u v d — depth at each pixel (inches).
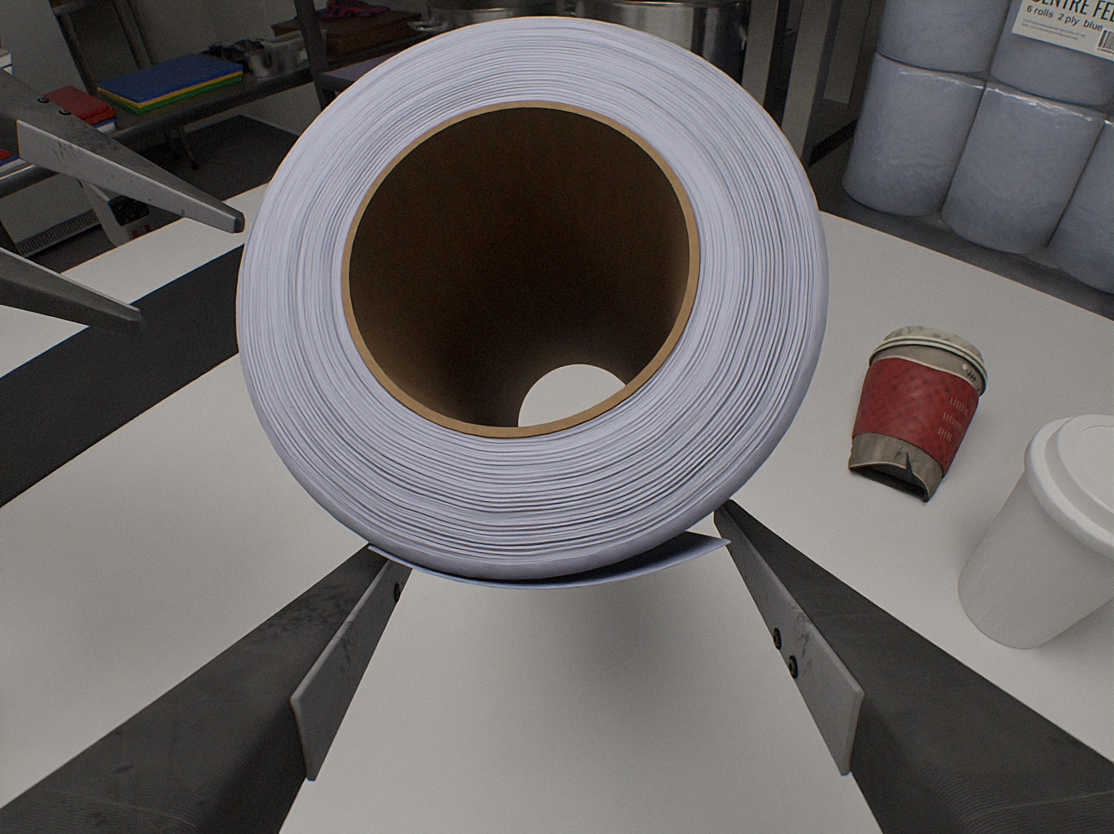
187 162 120.30
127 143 51.43
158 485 18.16
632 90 3.99
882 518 16.24
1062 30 21.69
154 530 16.89
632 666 13.68
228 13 109.52
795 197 3.74
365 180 4.06
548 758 12.28
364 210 4.00
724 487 3.48
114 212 72.20
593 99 4.01
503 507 3.56
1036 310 22.99
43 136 6.34
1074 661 12.80
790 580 3.87
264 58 58.47
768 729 12.45
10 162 46.13
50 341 24.32
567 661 13.84
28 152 6.48
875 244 26.99
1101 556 10.11
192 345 23.21
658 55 4.03
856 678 2.81
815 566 4.05
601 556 3.48
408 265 4.91
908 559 15.25
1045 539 11.05
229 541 16.57
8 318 25.98
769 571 4.06
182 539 16.64
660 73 4.00
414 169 4.23
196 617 14.84
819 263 3.65
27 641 14.24
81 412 20.60
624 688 13.31
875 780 2.51
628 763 12.13
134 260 29.13
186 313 24.93
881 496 16.78
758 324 3.61
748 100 3.90
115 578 15.70
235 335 23.54
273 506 17.45
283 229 4.05
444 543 3.55
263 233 4.07
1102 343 21.33
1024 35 22.77
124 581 15.63
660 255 4.86
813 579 3.85
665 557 3.96
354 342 3.83
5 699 13.05
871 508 16.51
